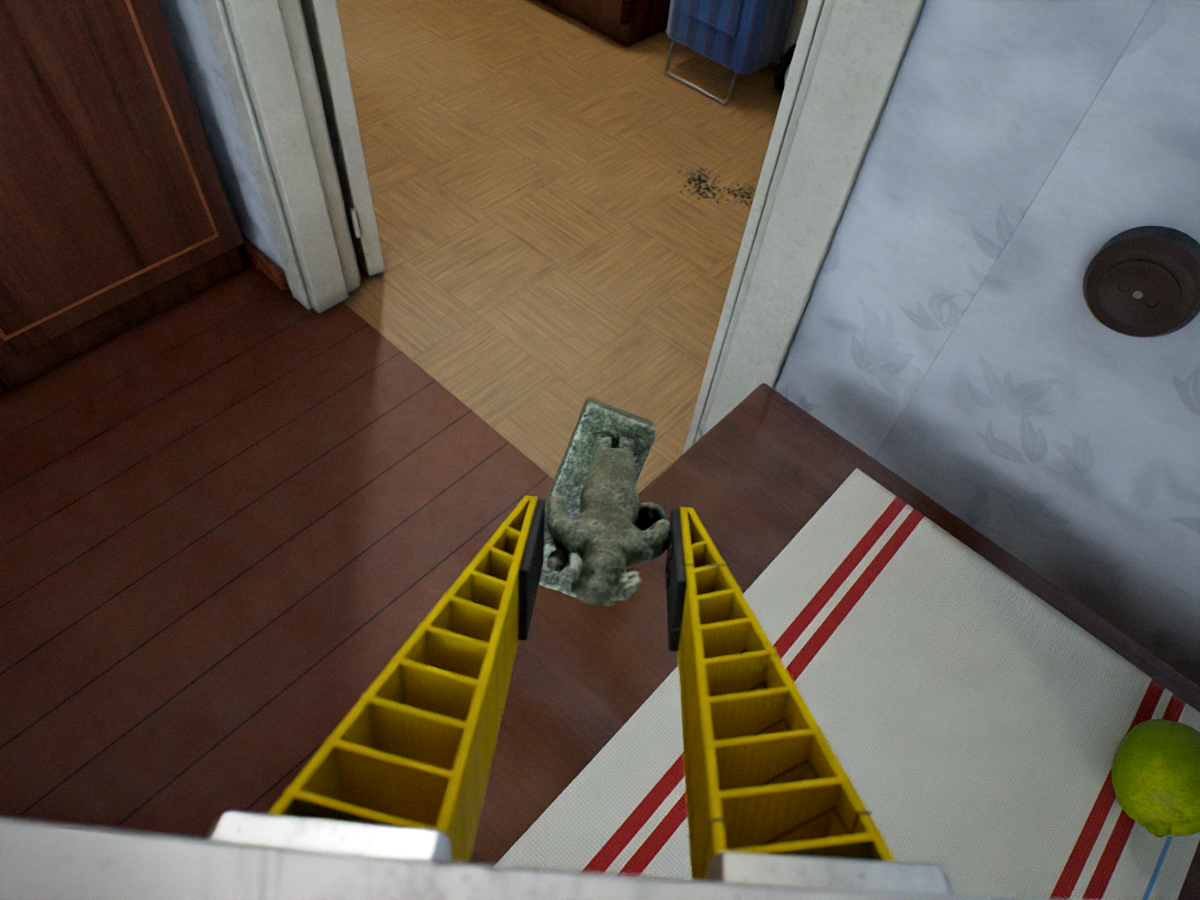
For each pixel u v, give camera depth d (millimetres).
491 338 1664
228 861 72
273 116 1301
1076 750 469
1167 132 443
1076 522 646
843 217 633
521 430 1526
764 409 609
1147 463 571
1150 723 443
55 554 1282
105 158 1303
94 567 1275
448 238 1843
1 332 1341
